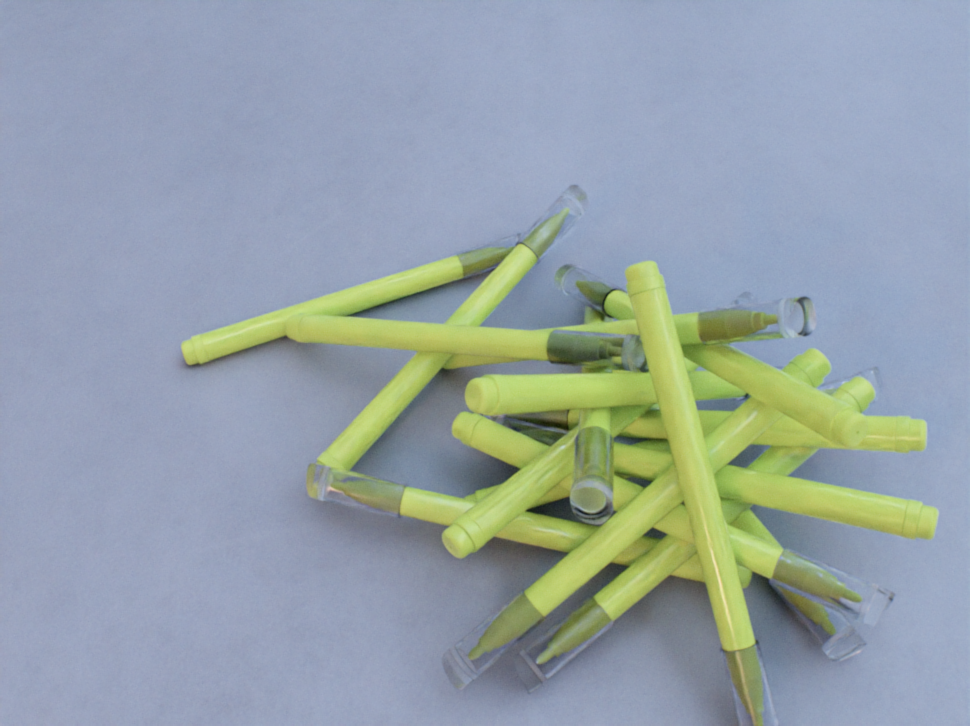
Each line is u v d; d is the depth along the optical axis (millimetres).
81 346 385
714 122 449
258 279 403
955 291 379
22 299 403
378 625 307
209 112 474
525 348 316
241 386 369
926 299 377
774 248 398
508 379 265
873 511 272
